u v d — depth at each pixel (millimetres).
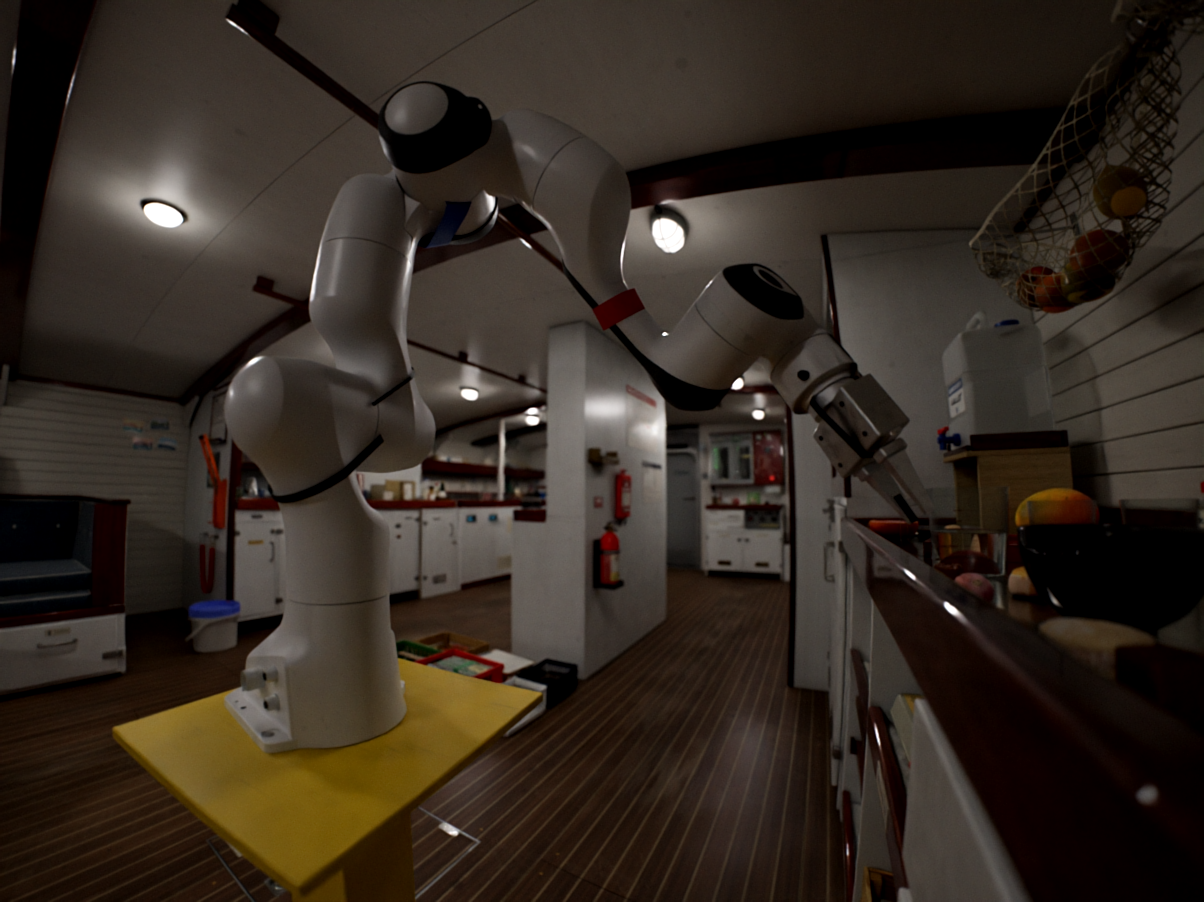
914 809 285
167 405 3142
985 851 160
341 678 394
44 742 1232
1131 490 684
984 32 585
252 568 2778
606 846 1076
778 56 740
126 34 695
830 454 474
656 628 3228
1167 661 140
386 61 832
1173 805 64
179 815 1033
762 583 4811
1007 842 127
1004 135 725
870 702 718
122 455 2854
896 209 1117
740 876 947
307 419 372
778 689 2064
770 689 2071
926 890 232
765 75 790
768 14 658
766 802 1227
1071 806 94
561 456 2465
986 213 1024
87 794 1037
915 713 311
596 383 2552
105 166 1064
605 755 1547
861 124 859
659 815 1200
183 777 299
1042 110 684
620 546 2750
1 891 677
